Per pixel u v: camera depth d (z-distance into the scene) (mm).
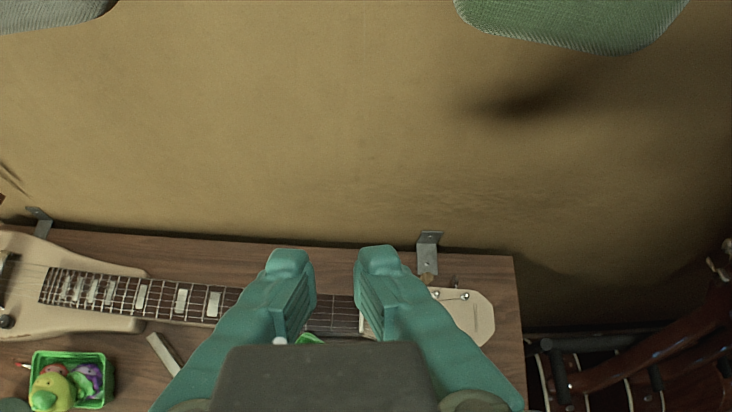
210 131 360
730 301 379
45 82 285
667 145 348
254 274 543
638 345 552
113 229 581
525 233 553
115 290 456
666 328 497
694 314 445
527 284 783
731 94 269
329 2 235
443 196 464
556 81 288
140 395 441
